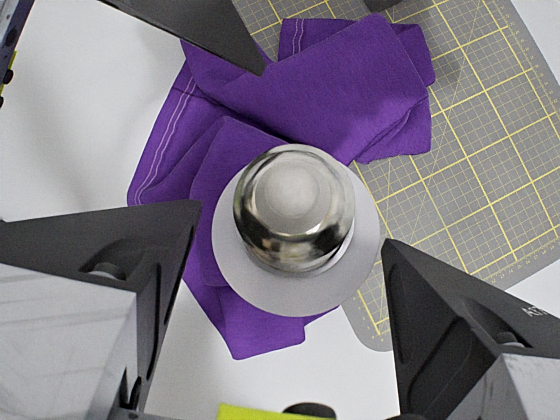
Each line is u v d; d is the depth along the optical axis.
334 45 0.353
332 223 0.084
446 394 0.073
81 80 0.407
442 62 0.395
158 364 0.389
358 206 0.119
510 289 0.384
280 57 0.390
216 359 0.388
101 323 0.051
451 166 0.390
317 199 0.080
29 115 0.407
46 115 0.406
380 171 0.391
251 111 0.363
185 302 0.392
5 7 0.102
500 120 0.391
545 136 0.389
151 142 0.397
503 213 0.386
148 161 0.396
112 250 0.075
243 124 0.355
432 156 0.391
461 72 0.394
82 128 0.404
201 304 0.381
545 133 0.389
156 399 0.388
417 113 0.373
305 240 0.083
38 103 0.407
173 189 0.365
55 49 0.410
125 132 0.403
